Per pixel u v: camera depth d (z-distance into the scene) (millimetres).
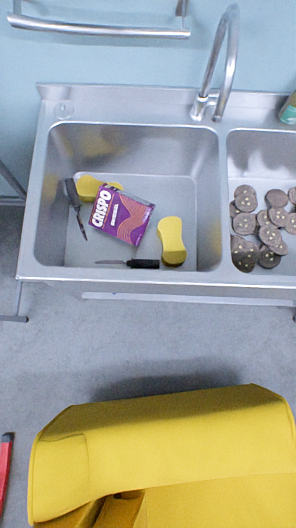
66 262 1104
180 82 883
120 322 1654
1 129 1124
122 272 809
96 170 1184
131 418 1107
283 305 1489
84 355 1609
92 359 1605
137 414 1139
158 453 1012
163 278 805
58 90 906
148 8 687
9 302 1676
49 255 953
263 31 733
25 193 1547
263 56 790
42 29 645
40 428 1517
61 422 1135
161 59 807
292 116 889
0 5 716
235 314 1672
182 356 1613
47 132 916
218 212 880
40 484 929
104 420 1112
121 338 1633
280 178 1192
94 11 698
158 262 1071
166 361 1606
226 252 826
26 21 639
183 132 955
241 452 1017
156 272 810
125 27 639
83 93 917
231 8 585
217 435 1029
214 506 1103
